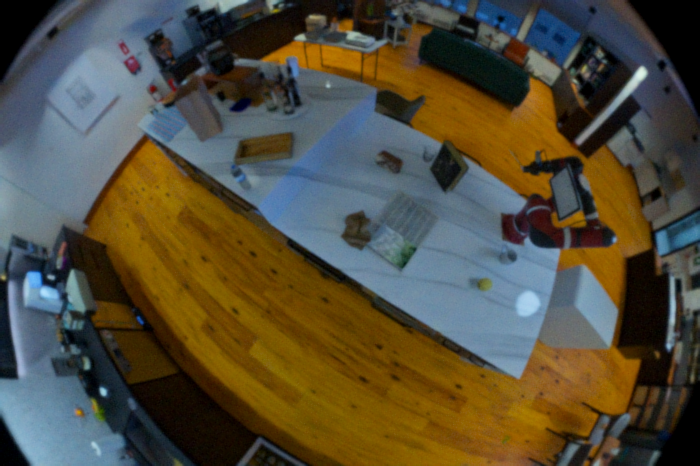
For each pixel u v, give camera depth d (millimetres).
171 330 1813
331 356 1758
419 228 1161
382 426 1546
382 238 1149
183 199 2263
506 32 2850
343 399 1639
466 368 1669
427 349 1747
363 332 1813
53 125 918
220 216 2169
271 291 1931
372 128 1384
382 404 1614
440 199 1212
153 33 1453
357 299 1897
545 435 1280
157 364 1379
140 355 1283
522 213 973
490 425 1453
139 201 2310
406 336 1790
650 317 951
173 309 1879
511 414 1460
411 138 1354
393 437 1505
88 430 518
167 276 1985
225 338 1804
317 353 1767
